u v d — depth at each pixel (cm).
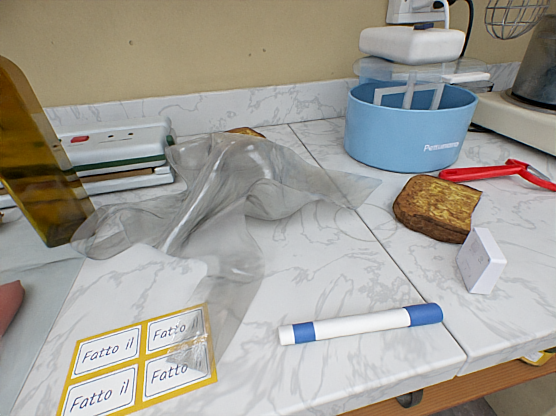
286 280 29.2
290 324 25.1
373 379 21.2
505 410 86.2
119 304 27.6
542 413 74.7
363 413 57.7
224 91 61.4
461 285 27.8
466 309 25.6
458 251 31.6
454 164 48.3
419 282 28.3
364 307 26.2
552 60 46.7
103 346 24.0
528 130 49.5
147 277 30.3
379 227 35.5
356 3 59.8
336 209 39.0
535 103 50.5
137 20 52.8
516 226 34.6
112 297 28.3
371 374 21.5
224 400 20.4
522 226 34.6
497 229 34.3
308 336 23.0
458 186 38.1
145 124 49.1
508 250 31.4
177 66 58.4
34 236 36.8
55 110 55.7
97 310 27.1
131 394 20.8
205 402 20.4
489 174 42.1
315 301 27.0
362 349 23.0
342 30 62.1
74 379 21.9
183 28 55.1
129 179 43.9
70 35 51.7
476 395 59.5
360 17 61.5
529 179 40.3
